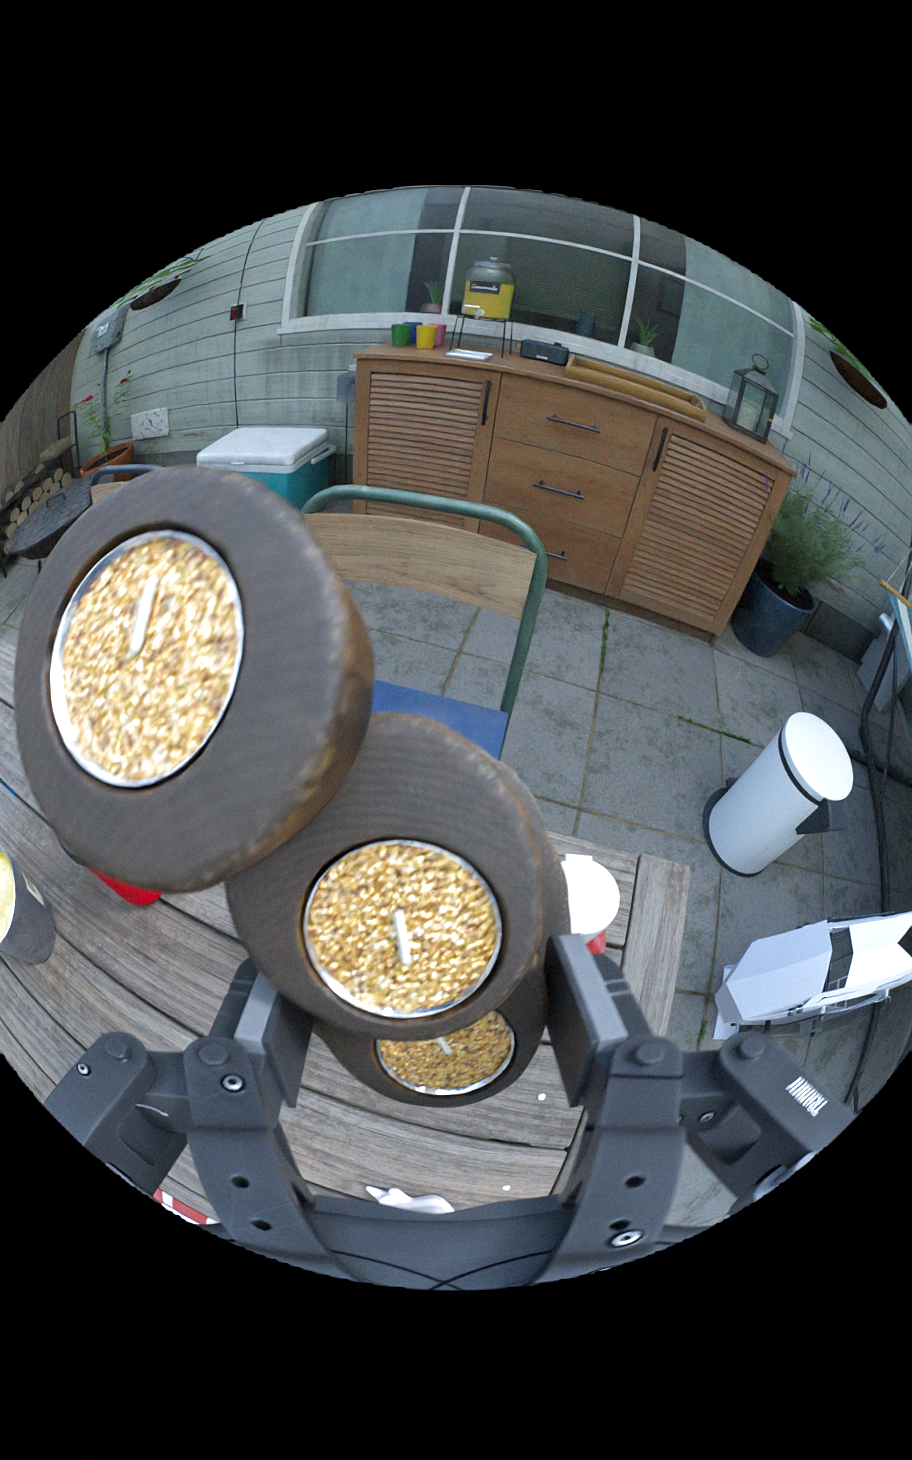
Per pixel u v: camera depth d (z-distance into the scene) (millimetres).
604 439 1356
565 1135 306
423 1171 279
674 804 1395
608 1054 72
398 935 77
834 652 2008
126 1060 53
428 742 76
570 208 1389
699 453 1279
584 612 1857
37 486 1851
